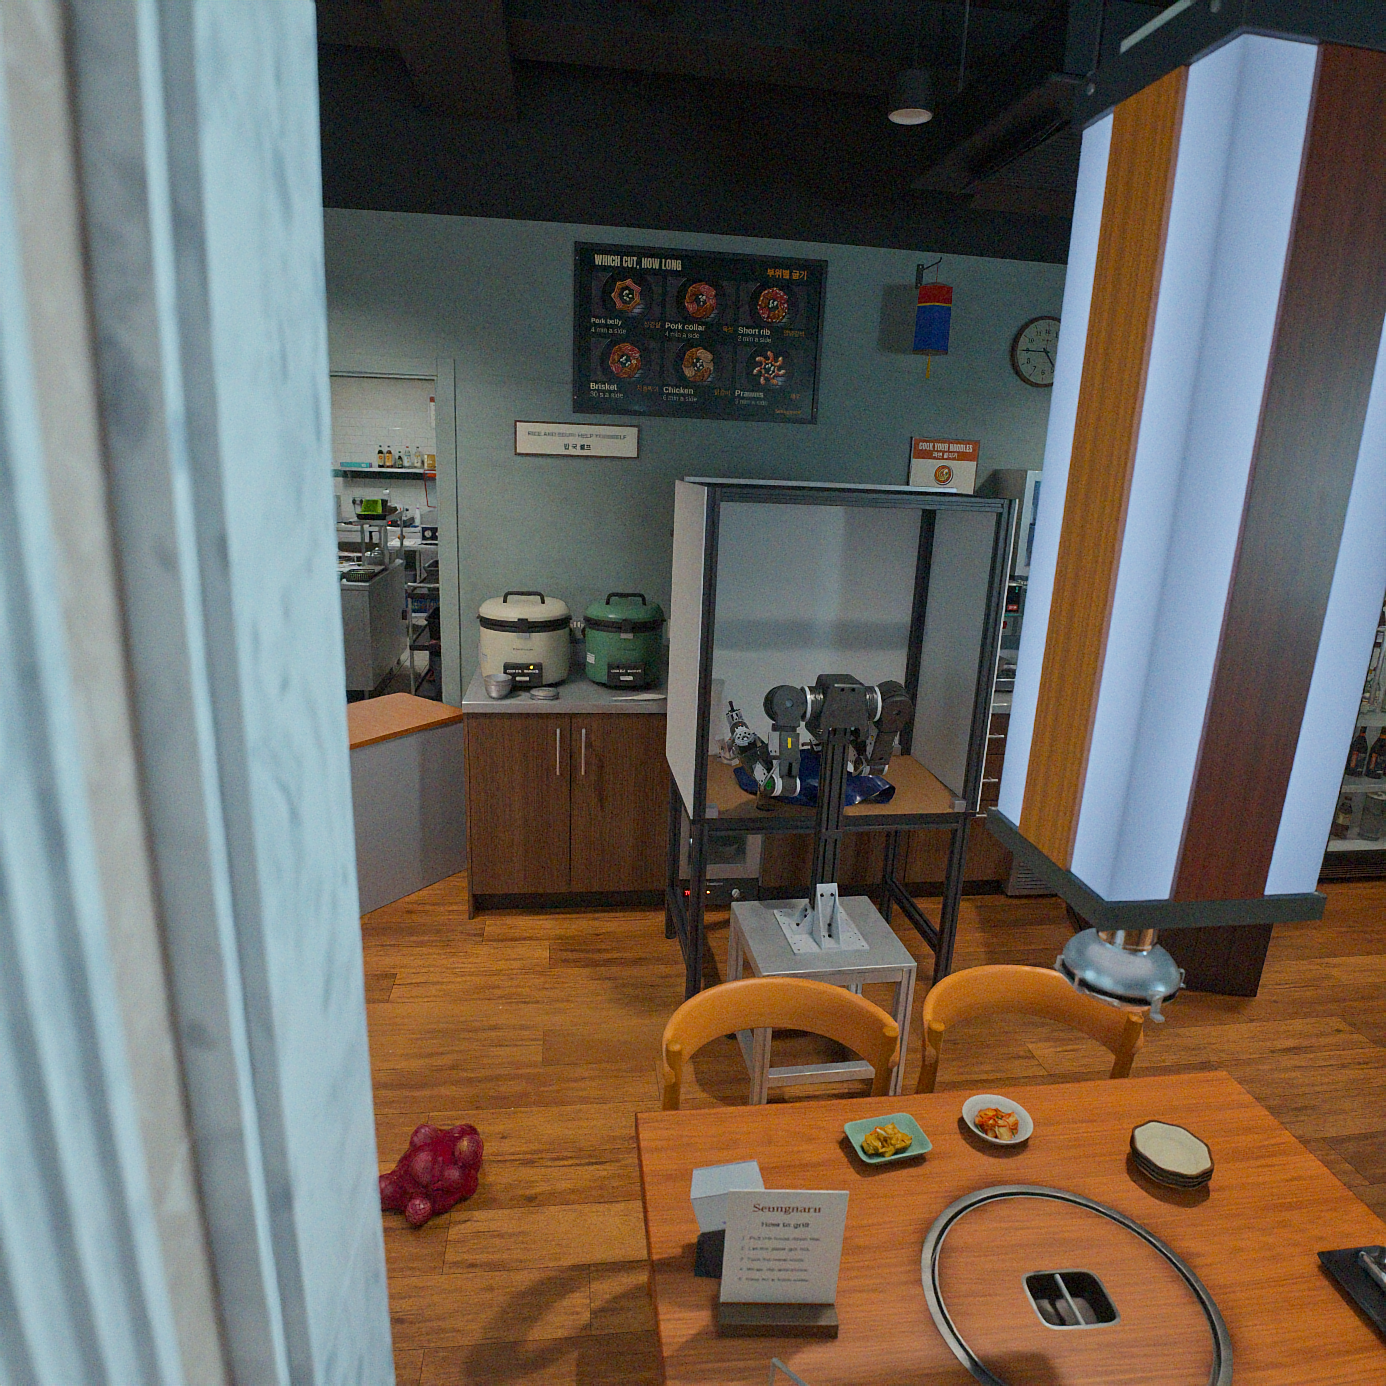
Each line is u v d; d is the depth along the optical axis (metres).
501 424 3.696
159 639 0.317
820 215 3.653
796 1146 1.442
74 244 0.272
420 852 3.726
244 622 0.341
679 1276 1.198
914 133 3.618
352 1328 0.505
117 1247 0.246
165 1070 0.341
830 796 2.506
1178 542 0.799
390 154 3.386
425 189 3.434
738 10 2.764
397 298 3.521
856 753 2.618
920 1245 1.261
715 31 2.771
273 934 0.375
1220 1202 1.349
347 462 10.416
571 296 3.606
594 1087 2.632
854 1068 2.550
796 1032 2.930
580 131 3.455
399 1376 1.761
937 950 3.073
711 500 2.515
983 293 3.821
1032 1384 1.064
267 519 0.366
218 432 0.315
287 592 0.393
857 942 2.567
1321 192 0.727
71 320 0.272
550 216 3.519
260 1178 0.387
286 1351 0.416
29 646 0.204
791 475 3.912
